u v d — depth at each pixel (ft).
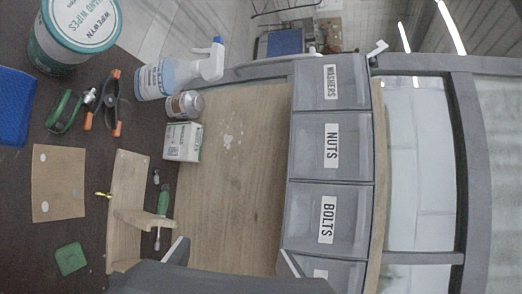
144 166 1.596
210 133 1.987
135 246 1.448
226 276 0.265
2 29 0.551
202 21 6.339
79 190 1.068
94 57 1.124
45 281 0.758
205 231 1.769
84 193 1.111
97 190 1.210
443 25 7.329
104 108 1.257
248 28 9.918
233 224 1.680
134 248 1.436
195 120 2.108
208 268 1.673
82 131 1.104
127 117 1.459
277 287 0.255
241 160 1.786
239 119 1.890
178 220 1.915
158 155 1.791
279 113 1.746
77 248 0.983
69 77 0.976
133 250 1.423
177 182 2.021
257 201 1.645
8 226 0.630
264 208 1.609
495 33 4.036
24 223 0.714
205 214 1.808
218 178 1.837
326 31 9.141
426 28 9.261
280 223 1.532
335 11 13.994
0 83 0.573
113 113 1.290
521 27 2.977
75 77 1.016
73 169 1.035
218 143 1.922
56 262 0.852
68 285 0.889
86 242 1.080
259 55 10.246
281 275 0.426
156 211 1.748
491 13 4.007
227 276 0.265
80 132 1.090
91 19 0.672
